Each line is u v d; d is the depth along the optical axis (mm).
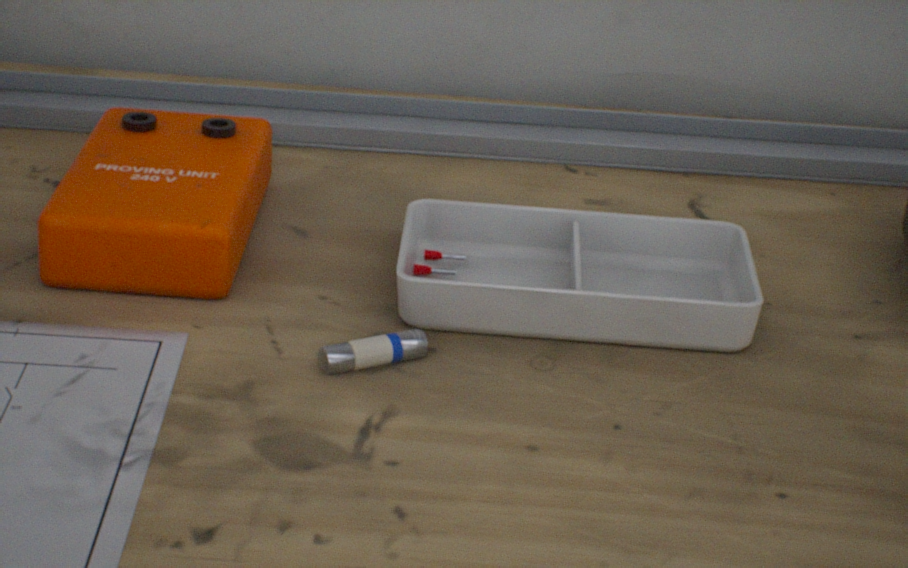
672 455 587
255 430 584
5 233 708
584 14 881
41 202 737
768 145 845
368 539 532
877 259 740
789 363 651
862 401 629
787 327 678
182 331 643
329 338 646
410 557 525
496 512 550
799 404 624
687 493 566
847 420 616
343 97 846
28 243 701
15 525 526
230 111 840
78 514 533
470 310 648
